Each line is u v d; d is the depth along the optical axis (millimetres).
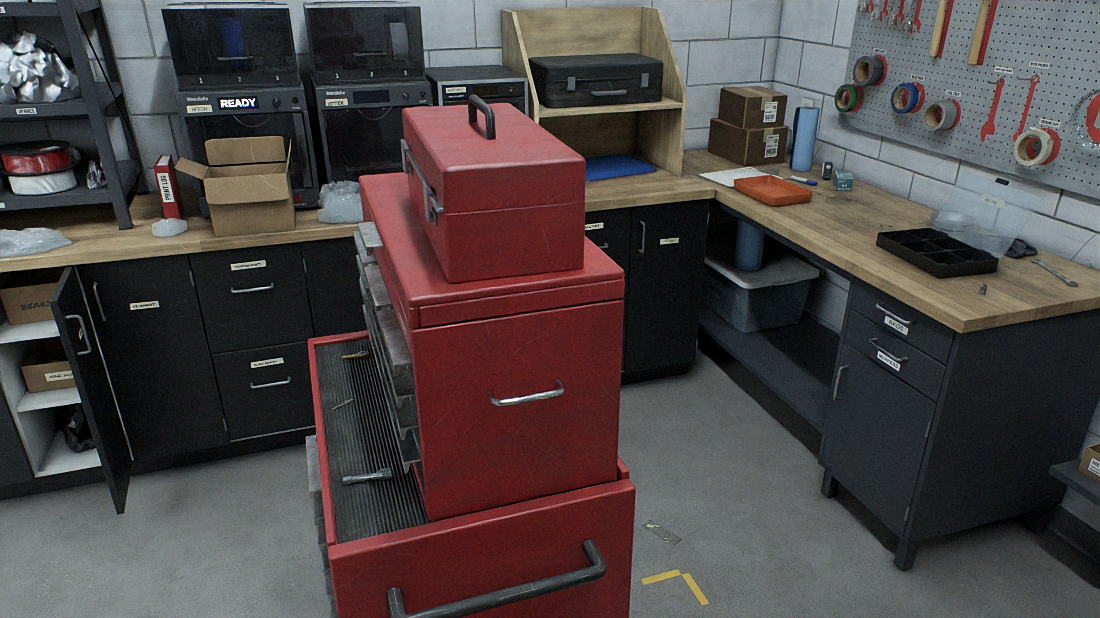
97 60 2495
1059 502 2511
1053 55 2324
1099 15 2183
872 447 2416
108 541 2518
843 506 2678
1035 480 2414
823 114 3372
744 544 2503
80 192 2507
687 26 3431
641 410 3231
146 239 2485
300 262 2634
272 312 2675
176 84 2862
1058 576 2391
